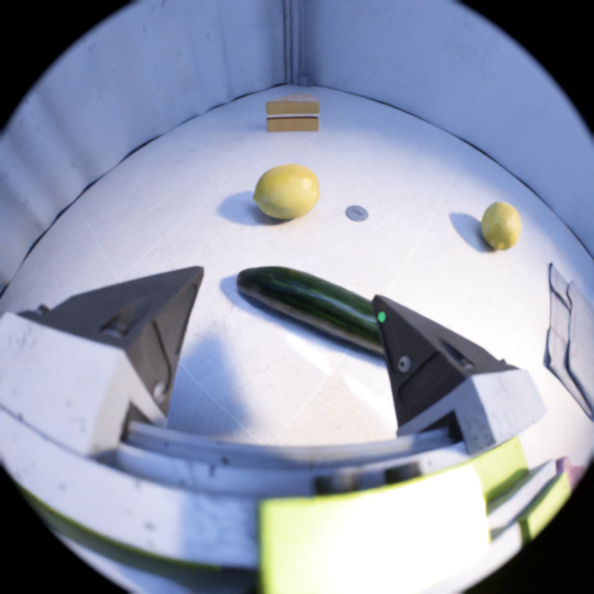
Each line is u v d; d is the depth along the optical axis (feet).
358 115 1.307
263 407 0.554
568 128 0.495
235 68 1.297
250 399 0.563
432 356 0.214
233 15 0.824
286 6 0.905
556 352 0.551
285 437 0.521
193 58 0.954
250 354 0.615
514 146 0.981
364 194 0.888
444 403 0.179
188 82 1.098
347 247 0.766
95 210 0.926
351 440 0.514
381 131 1.193
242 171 0.964
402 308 0.312
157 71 0.861
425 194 0.911
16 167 0.504
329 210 0.842
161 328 0.175
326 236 0.786
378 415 0.539
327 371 0.595
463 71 0.819
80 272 0.746
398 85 1.299
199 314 0.665
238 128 1.196
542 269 0.750
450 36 0.642
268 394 0.569
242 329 0.646
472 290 0.696
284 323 0.653
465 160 1.123
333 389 0.574
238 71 1.341
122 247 0.791
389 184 0.927
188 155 1.072
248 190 0.899
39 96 0.359
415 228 0.812
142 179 1.003
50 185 0.798
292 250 0.760
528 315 0.646
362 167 0.980
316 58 1.450
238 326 0.649
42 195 0.791
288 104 0.982
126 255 0.772
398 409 0.246
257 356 0.613
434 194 0.916
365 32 0.982
